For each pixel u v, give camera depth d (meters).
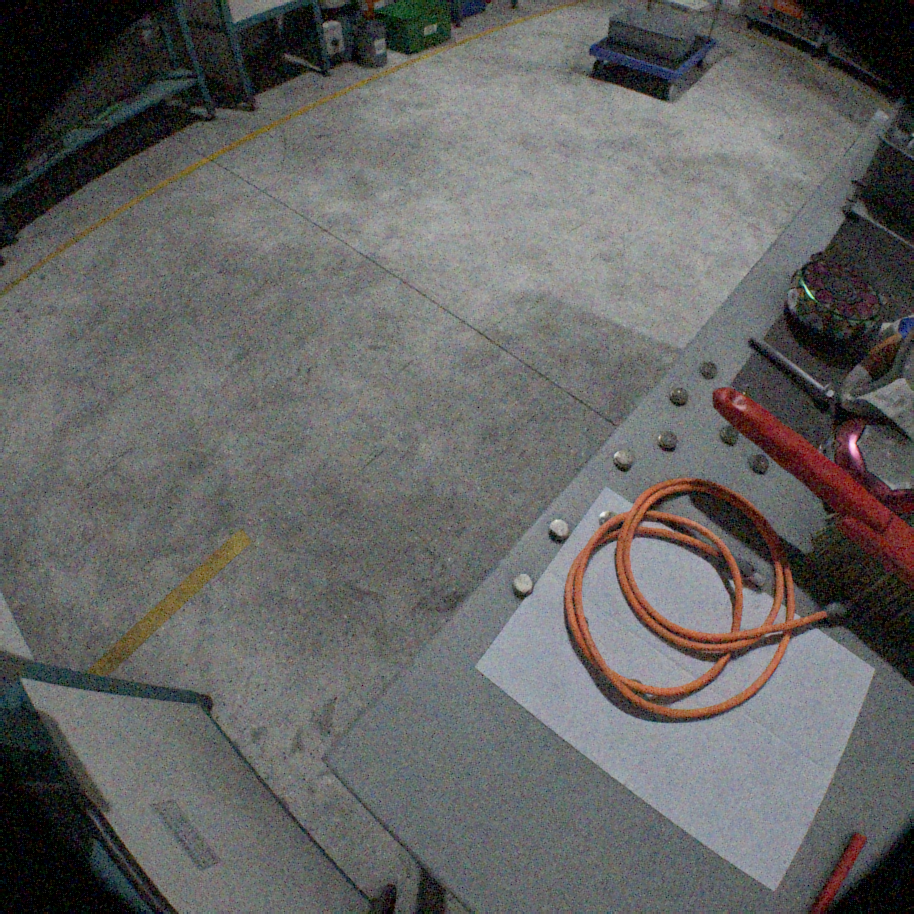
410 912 0.841
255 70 2.464
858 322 0.418
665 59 2.188
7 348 1.496
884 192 0.560
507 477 1.281
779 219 1.837
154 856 0.473
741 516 0.372
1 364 1.462
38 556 1.155
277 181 1.903
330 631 1.094
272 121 2.153
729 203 1.871
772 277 0.501
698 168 1.988
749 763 0.290
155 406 1.377
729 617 0.335
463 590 1.141
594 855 0.268
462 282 1.618
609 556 0.355
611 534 0.357
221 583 1.139
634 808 0.280
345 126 2.112
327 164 1.958
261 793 0.847
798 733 0.298
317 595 1.131
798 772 0.286
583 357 1.473
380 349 1.479
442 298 1.582
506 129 2.097
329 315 1.544
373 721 0.303
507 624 0.332
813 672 0.316
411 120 2.133
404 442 1.327
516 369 1.449
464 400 1.394
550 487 1.268
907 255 0.534
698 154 2.045
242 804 0.755
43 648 1.047
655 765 0.291
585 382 1.429
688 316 1.561
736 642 0.317
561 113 2.182
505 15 2.851
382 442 1.326
